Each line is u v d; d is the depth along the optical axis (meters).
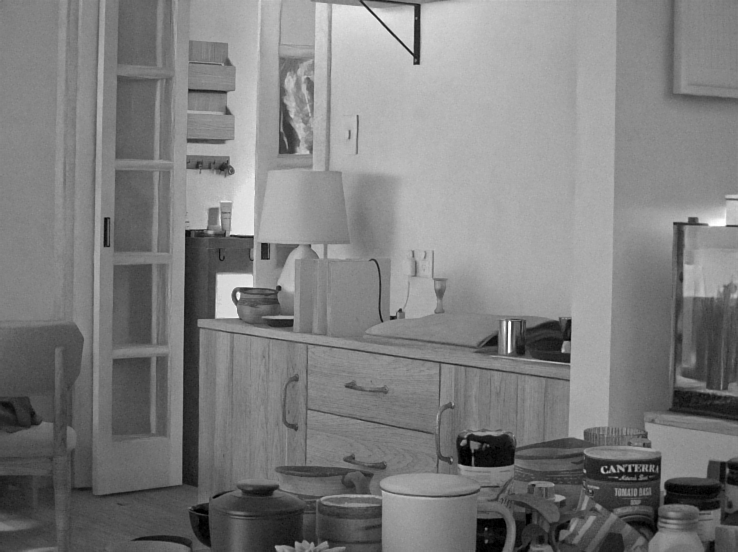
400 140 4.789
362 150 4.935
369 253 4.906
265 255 5.449
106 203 6.330
